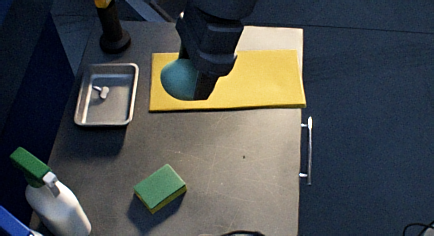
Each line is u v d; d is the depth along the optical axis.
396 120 2.161
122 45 1.214
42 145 1.477
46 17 1.397
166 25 1.267
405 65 2.324
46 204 0.858
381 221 1.913
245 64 1.183
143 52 1.221
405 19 2.484
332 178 2.024
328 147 2.103
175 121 1.108
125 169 1.048
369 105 2.209
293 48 1.208
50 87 1.508
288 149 1.058
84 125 1.073
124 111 1.116
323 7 2.548
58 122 1.584
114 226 0.980
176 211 0.992
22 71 1.281
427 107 2.190
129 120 1.072
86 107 1.125
